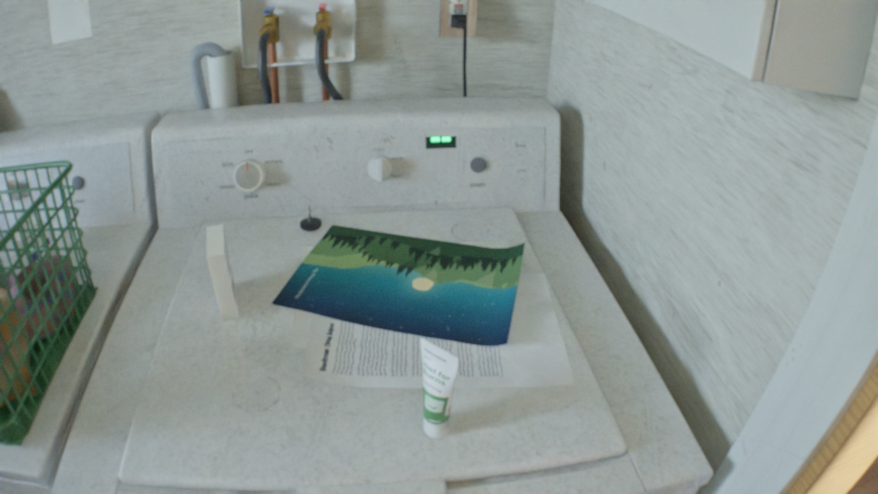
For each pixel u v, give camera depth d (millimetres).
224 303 634
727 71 536
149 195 856
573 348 635
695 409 626
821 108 400
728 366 560
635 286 796
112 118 868
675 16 414
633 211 793
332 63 1040
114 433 491
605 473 500
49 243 762
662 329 716
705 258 610
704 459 507
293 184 870
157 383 543
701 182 611
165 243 810
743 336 534
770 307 489
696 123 610
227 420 513
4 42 849
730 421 549
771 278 488
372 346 623
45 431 470
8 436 445
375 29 1019
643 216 763
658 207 718
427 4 1008
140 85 982
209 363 580
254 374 573
